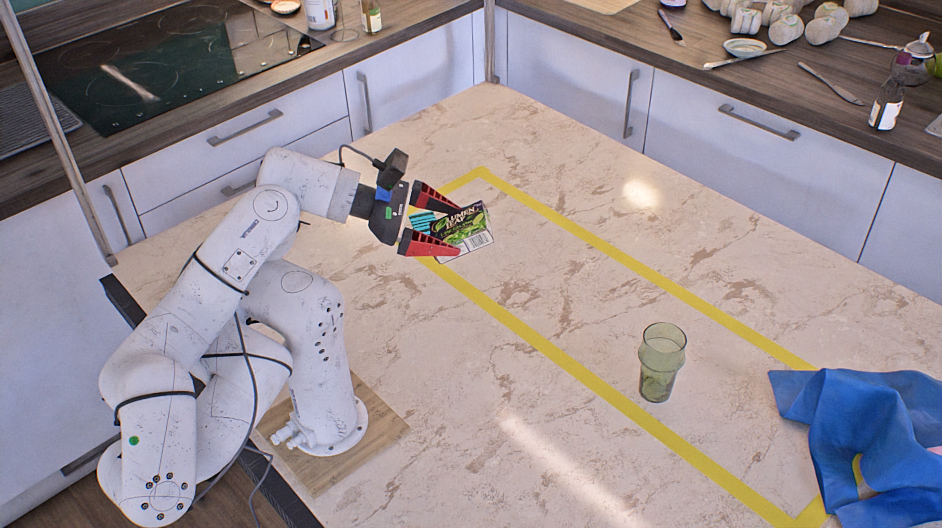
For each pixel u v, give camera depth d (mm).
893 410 1155
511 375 1377
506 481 1218
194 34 2098
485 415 1314
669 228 1661
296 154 1098
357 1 2227
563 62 2201
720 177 1990
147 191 1805
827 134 1697
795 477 1204
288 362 1076
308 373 1145
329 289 1094
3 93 1872
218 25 2134
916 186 1630
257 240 992
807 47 1921
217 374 1052
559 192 1770
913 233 1683
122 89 1886
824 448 1236
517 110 2041
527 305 1505
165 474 911
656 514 1166
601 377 1366
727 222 1668
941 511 1148
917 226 1669
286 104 1961
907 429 1128
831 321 1443
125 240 1823
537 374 1376
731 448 1247
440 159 1886
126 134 1739
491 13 2039
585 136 1937
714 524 1151
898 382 1319
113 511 2071
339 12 2176
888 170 1658
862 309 1463
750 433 1267
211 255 984
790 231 1638
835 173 1752
